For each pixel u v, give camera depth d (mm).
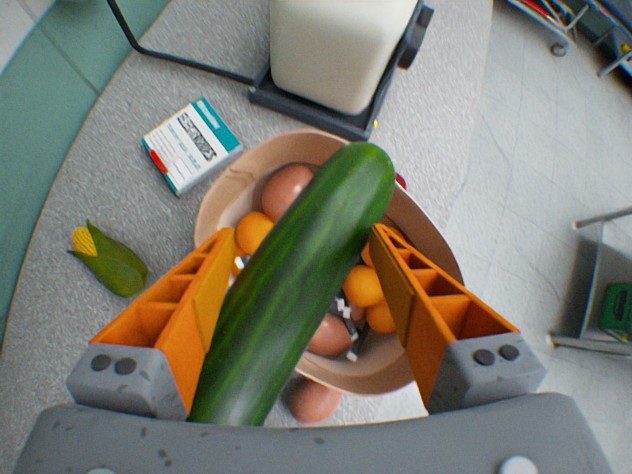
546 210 1522
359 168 135
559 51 1661
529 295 1444
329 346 383
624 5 1091
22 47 269
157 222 449
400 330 90
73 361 405
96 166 451
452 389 56
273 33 339
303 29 312
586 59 1791
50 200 435
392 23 280
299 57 362
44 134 390
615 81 1813
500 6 1745
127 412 51
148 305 74
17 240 405
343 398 437
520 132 1576
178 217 452
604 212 1577
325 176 132
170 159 441
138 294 432
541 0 1444
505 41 1683
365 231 134
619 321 1065
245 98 487
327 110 482
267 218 377
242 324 106
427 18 378
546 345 1417
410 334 84
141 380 51
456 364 56
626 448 1371
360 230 132
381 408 1309
